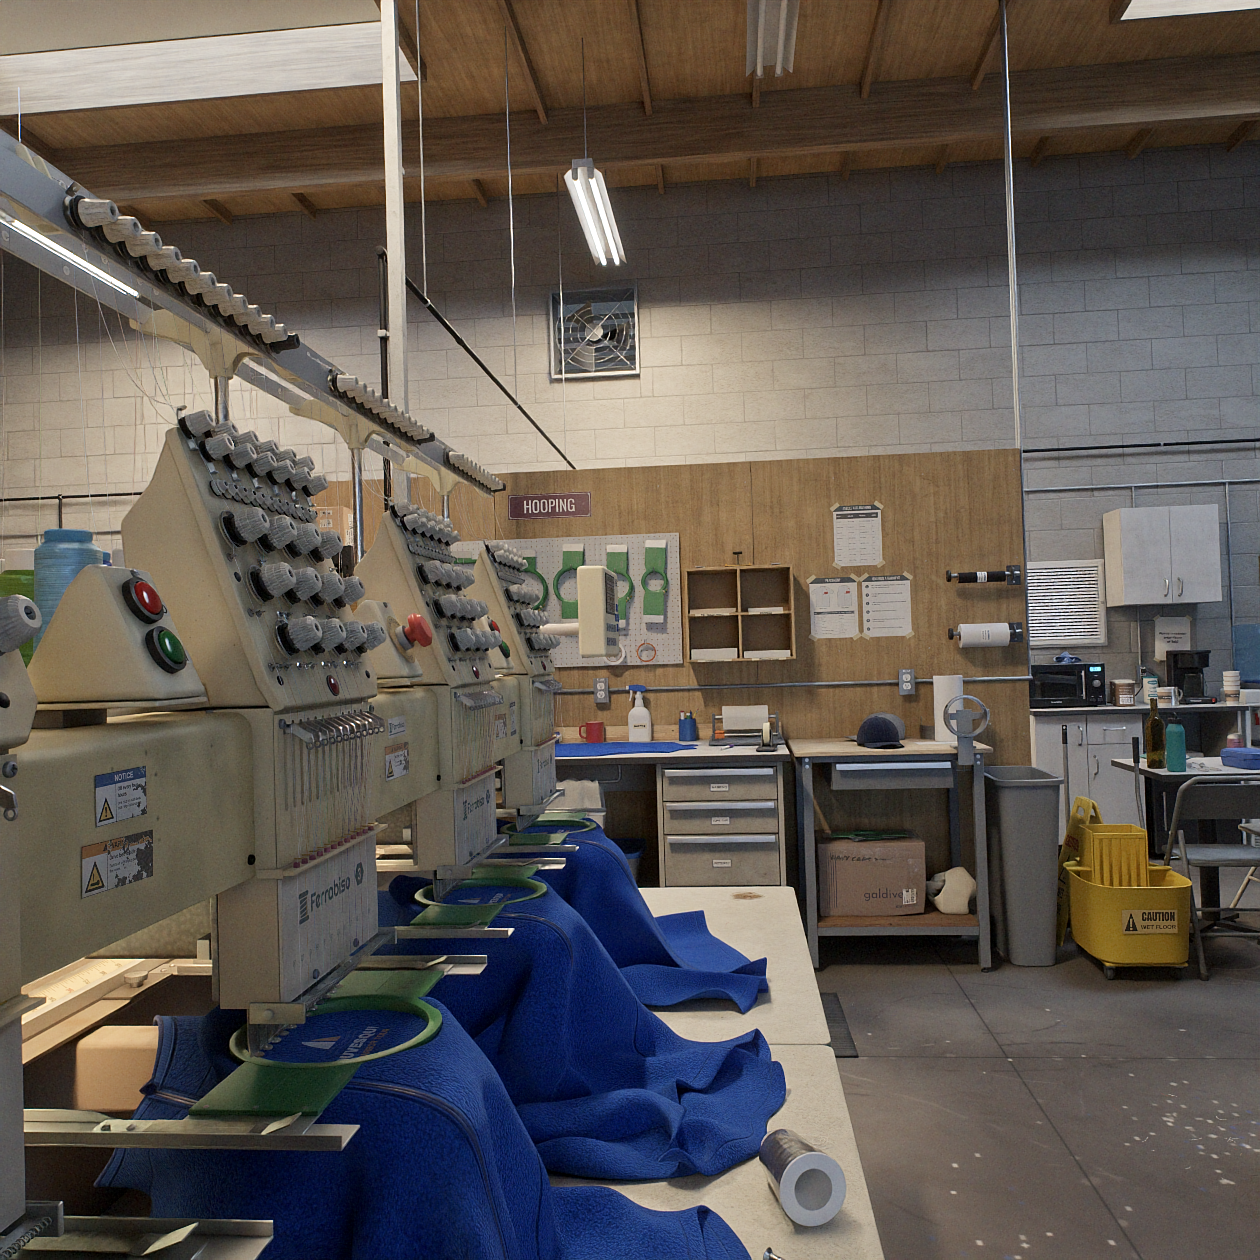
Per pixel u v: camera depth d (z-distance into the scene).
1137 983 3.990
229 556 0.803
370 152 6.185
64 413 7.498
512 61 5.590
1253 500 6.709
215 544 0.797
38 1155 1.014
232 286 7.393
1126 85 5.776
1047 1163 2.643
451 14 5.165
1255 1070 3.165
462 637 1.326
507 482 4.986
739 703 4.863
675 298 7.089
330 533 0.970
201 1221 0.578
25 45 5.729
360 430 1.615
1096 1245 2.281
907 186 6.954
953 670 4.772
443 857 1.291
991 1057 3.326
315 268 7.336
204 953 0.802
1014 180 6.888
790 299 7.016
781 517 4.859
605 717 4.922
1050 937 4.224
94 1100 0.912
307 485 1.020
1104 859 4.247
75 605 0.661
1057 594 6.793
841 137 5.921
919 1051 3.393
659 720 4.897
